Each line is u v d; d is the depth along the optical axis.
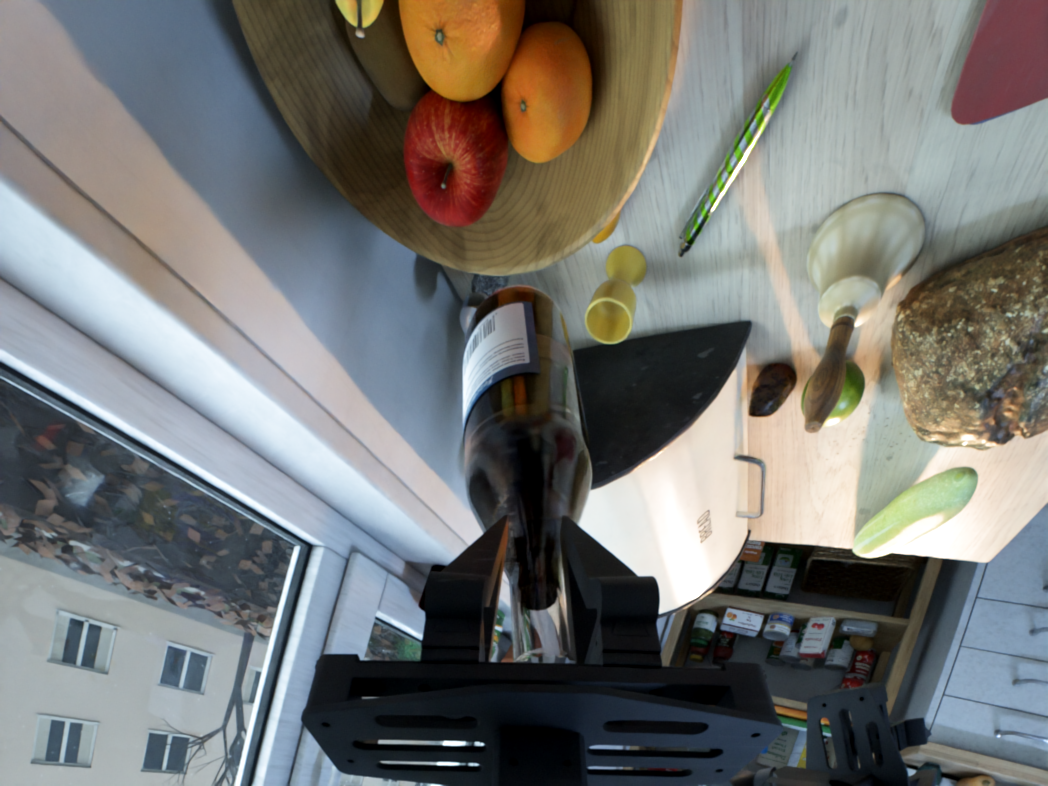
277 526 0.527
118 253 0.238
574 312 0.424
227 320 0.305
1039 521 0.990
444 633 0.139
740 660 1.812
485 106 0.239
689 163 0.272
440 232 0.322
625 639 0.137
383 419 0.442
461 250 0.328
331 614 0.602
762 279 0.335
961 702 1.072
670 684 0.132
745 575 1.712
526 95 0.225
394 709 0.124
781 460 0.530
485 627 0.178
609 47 0.208
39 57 0.179
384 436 0.450
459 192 0.269
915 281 0.292
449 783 0.170
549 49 0.205
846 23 0.185
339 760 0.155
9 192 0.192
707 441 0.441
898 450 0.450
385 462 0.462
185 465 0.419
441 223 0.291
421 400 0.471
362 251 0.360
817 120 0.225
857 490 0.531
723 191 0.275
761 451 0.527
